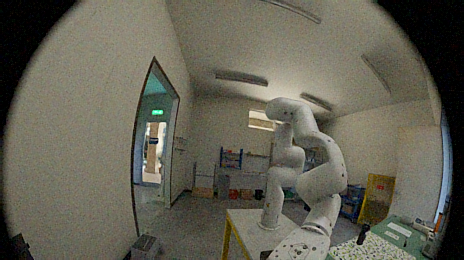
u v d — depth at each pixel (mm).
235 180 3749
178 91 1991
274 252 206
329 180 204
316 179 236
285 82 2205
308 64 1406
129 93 783
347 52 708
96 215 570
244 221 654
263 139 3661
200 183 3678
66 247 232
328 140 223
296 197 3500
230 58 1735
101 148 620
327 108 2634
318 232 194
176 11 627
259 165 3751
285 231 556
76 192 402
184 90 2311
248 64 1857
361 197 2068
